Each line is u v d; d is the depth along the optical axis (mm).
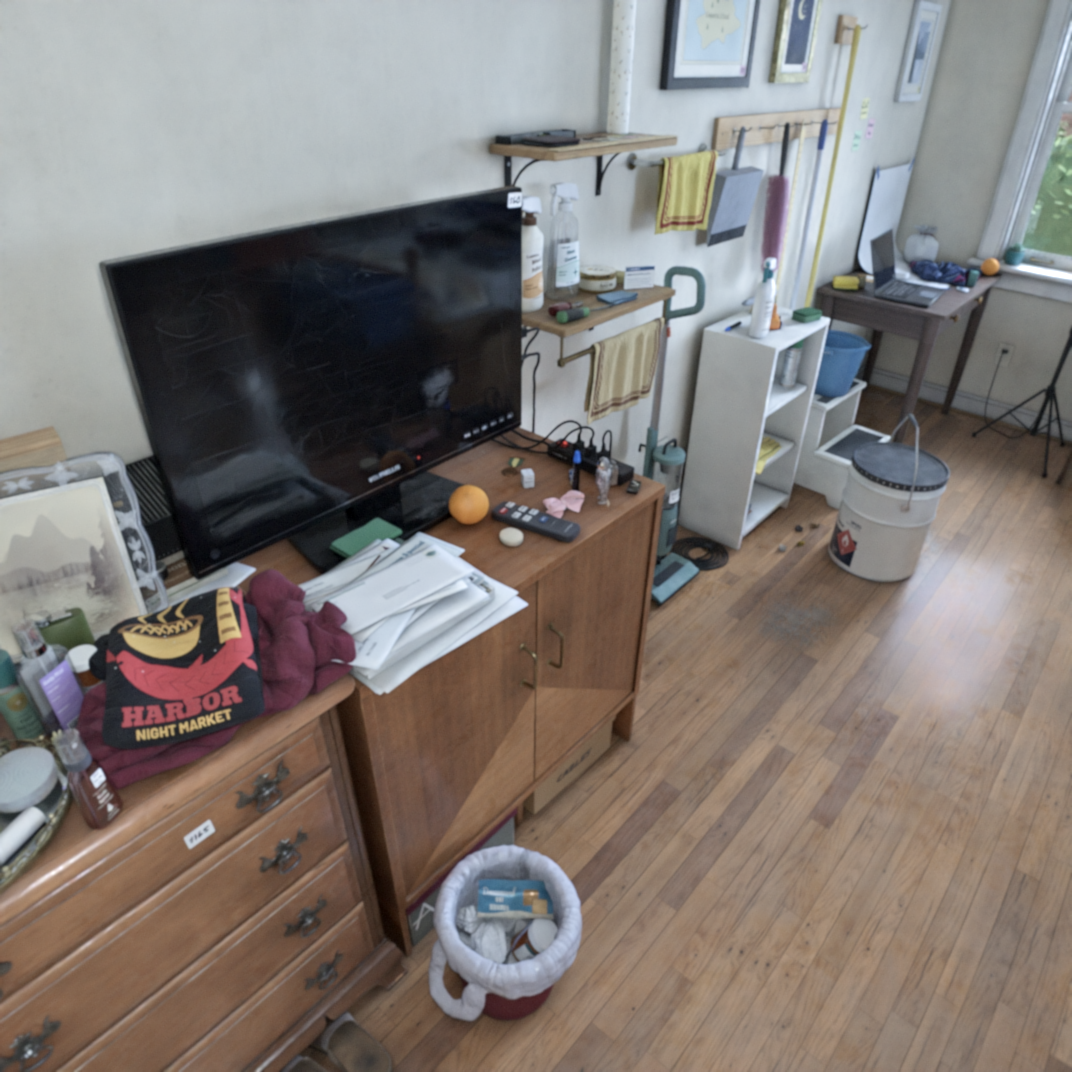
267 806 1061
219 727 902
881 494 2515
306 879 1197
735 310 2743
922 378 3128
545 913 1455
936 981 1520
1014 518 3055
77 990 912
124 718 869
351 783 1207
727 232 2394
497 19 1471
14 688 902
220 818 994
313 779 1125
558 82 1661
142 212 1122
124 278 932
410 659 1147
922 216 3678
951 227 3612
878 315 3137
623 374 1910
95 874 873
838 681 2264
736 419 2608
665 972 1544
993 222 3462
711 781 1956
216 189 1194
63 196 1033
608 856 1773
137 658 933
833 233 3167
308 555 1353
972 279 3284
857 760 2012
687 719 2136
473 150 1558
